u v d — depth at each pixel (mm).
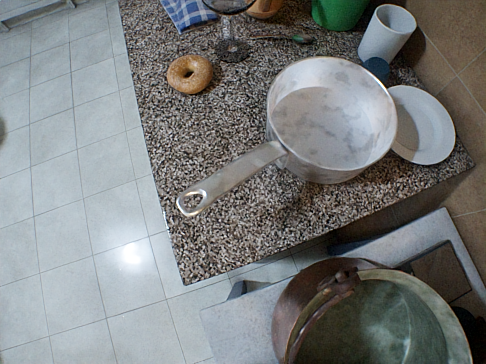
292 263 1195
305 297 360
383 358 404
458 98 405
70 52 1631
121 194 1300
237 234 374
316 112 431
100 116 1454
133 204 1284
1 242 1212
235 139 422
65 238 1224
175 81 437
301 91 444
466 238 478
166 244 1222
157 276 1173
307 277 421
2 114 1473
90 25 1716
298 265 1191
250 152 306
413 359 369
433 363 311
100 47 1638
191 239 372
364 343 415
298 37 492
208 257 364
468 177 436
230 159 411
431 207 557
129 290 1150
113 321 1103
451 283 435
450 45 383
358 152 406
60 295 1135
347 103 435
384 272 310
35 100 1503
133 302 1133
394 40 398
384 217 774
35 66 1598
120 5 538
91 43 1653
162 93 453
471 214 451
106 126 1431
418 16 419
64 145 1394
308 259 1200
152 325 1102
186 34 501
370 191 394
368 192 394
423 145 415
